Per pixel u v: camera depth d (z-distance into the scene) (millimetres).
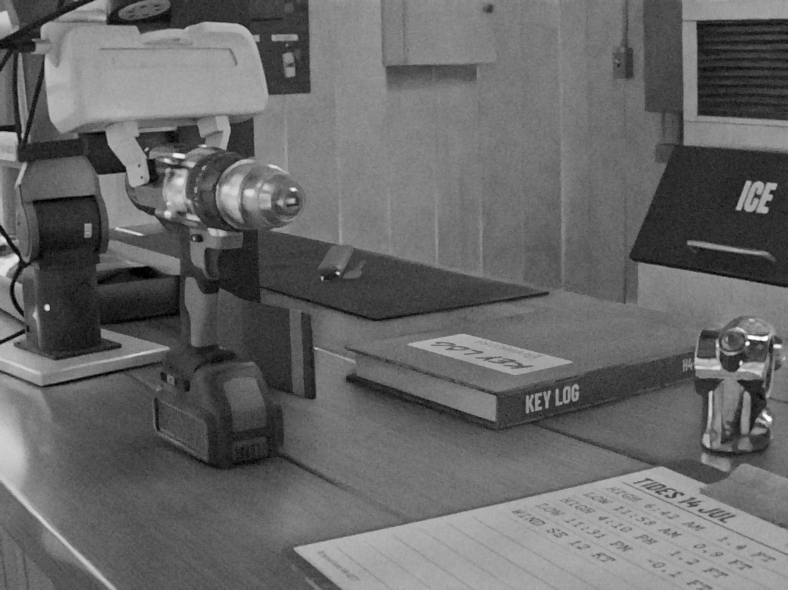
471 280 1607
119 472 878
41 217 1160
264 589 675
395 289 1557
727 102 3020
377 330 1337
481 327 1195
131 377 1157
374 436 958
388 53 3985
